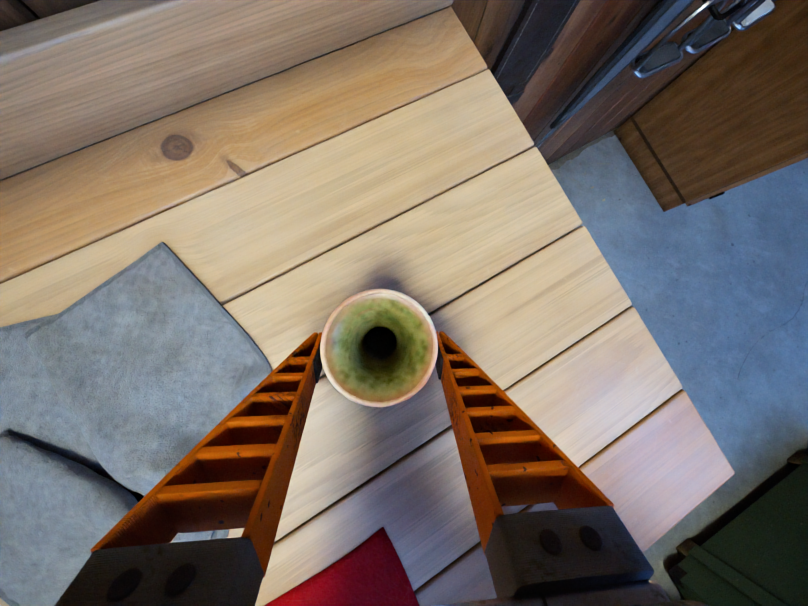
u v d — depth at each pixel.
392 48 0.275
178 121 0.243
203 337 0.224
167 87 0.222
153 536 0.067
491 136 0.277
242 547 0.058
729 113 0.986
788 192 1.426
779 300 1.347
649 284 1.275
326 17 0.236
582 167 1.302
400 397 0.084
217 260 0.234
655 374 0.269
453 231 0.261
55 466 0.193
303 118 0.256
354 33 0.260
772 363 1.304
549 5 0.298
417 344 0.089
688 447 0.264
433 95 0.274
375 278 0.248
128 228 0.229
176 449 0.200
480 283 0.261
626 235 1.289
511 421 0.099
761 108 0.918
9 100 0.183
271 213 0.243
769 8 0.669
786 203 1.416
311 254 0.244
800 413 1.292
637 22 0.552
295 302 0.238
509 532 0.063
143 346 0.214
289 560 0.216
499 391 0.104
